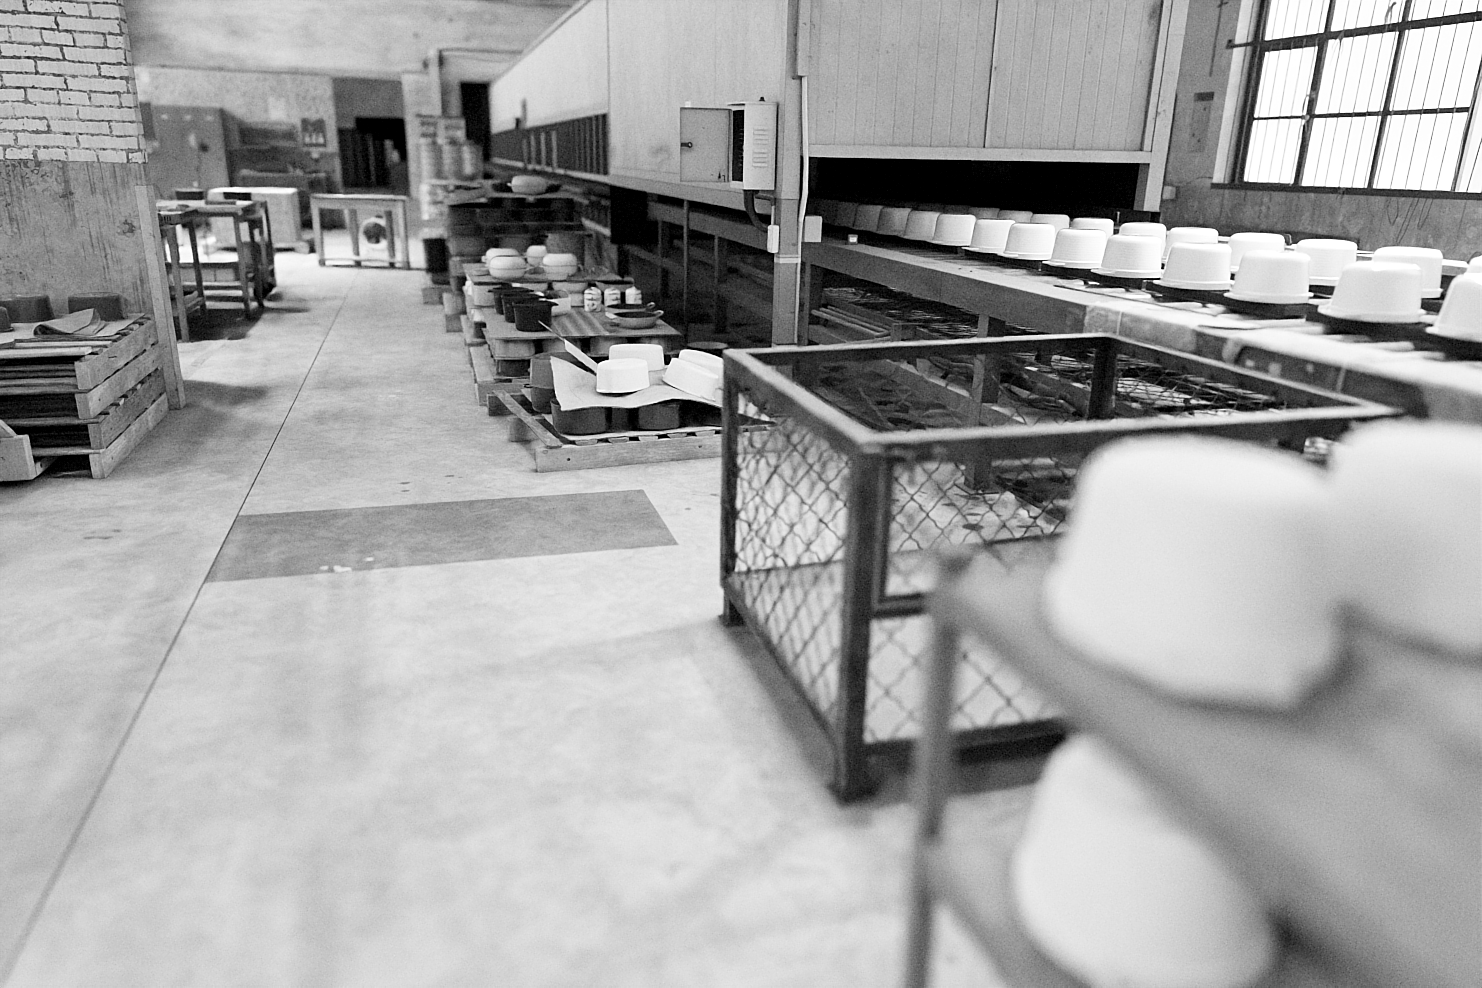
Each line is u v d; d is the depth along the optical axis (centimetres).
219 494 415.0
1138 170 590.2
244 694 264.9
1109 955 98.9
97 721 251.6
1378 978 62.6
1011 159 553.5
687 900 195.1
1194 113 778.6
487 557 356.8
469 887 197.4
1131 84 562.8
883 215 629.6
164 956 179.8
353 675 275.4
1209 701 85.3
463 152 1549.3
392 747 242.8
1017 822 220.3
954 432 208.4
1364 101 661.3
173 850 206.4
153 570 340.3
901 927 189.6
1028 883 108.1
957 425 573.6
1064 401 401.5
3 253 503.7
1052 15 539.5
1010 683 248.5
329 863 203.4
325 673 276.1
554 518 396.1
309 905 192.1
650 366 530.1
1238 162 741.5
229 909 190.9
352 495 417.2
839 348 297.8
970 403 434.9
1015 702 239.8
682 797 226.1
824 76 516.3
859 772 224.4
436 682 272.6
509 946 183.1
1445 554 96.4
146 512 393.1
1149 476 90.9
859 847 211.1
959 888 111.7
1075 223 547.5
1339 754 78.1
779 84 517.8
